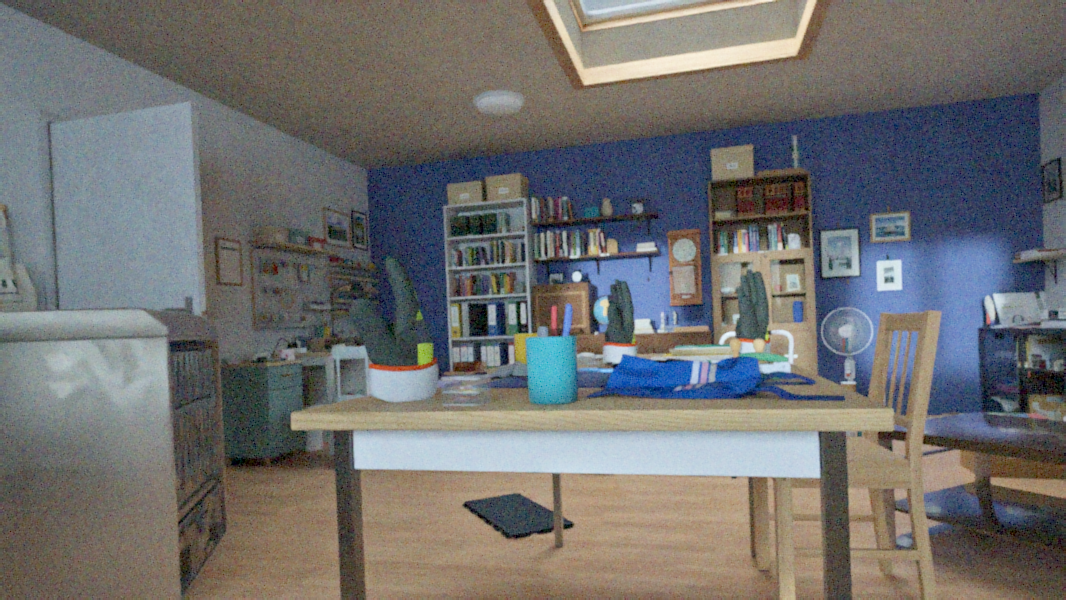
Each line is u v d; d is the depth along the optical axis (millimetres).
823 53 4036
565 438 919
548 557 2344
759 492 2132
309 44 3629
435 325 6276
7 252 2999
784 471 842
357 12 3292
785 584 1782
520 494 3197
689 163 5617
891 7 3466
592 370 1539
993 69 4417
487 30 3546
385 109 4725
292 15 3296
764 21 4059
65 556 1881
